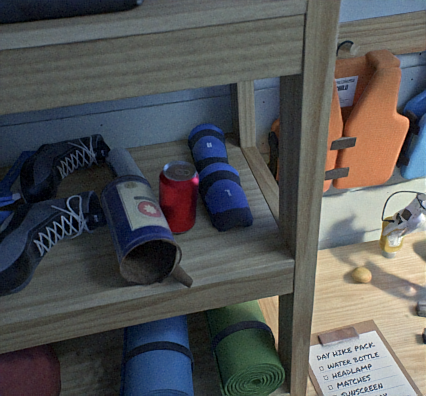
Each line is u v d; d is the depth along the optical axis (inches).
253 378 31.94
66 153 34.09
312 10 16.53
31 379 31.05
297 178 21.53
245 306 35.51
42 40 15.35
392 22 36.74
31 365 30.94
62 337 25.15
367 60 35.76
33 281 25.35
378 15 36.99
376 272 48.38
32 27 15.46
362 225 52.32
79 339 40.26
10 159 38.38
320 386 37.54
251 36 16.74
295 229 23.65
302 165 20.90
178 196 25.24
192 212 26.79
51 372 33.33
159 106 38.02
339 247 52.28
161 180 25.24
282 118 22.35
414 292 45.61
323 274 48.73
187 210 26.26
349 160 40.84
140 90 17.17
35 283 25.20
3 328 23.75
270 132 39.81
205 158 33.51
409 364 38.84
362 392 36.84
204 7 16.26
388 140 39.46
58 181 32.81
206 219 29.01
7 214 29.42
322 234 51.93
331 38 17.34
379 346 40.37
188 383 31.38
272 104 40.06
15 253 23.01
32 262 24.64
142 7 17.24
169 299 25.01
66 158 33.58
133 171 30.95
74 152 34.45
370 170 42.23
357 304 44.82
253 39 16.82
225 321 34.56
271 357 31.80
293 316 28.25
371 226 52.73
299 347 30.57
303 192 21.96
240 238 27.05
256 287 25.88
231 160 35.54
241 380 31.85
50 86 16.43
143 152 38.03
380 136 38.97
